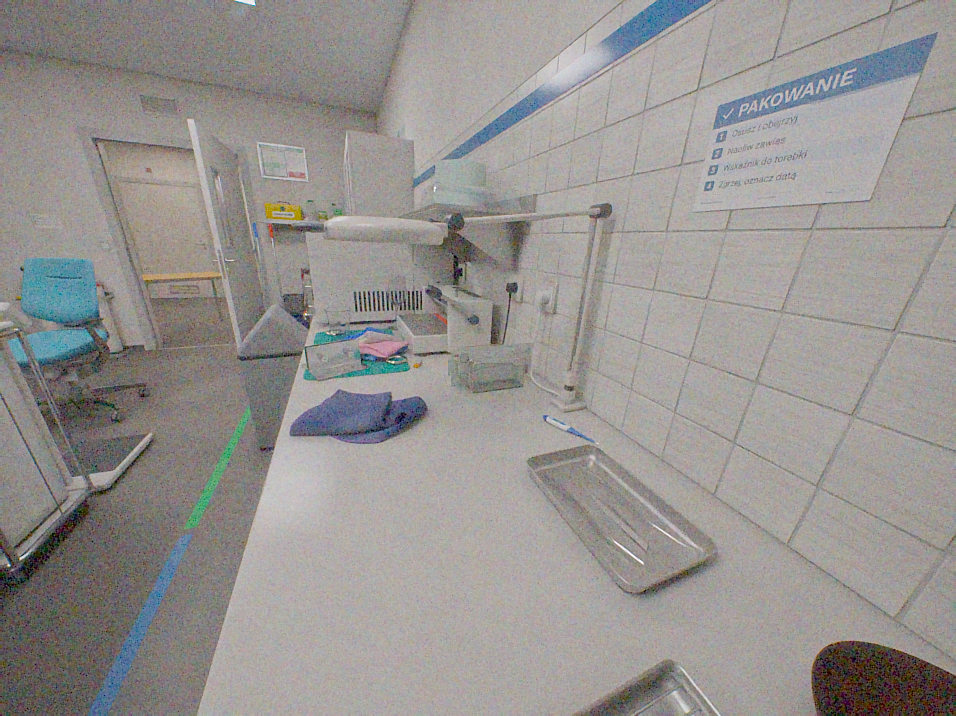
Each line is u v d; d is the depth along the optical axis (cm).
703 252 50.6
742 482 48.4
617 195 64.9
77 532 142.3
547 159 84.6
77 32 234.3
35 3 204.7
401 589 36.5
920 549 33.2
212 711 26.4
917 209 31.4
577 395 82.3
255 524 43.8
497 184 111.4
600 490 52.6
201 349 370.3
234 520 152.2
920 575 33.3
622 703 27.4
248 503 162.2
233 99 319.3
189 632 108.7
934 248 30.8
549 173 84.4
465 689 28.5
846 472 37.8
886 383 34.4
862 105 33.9
